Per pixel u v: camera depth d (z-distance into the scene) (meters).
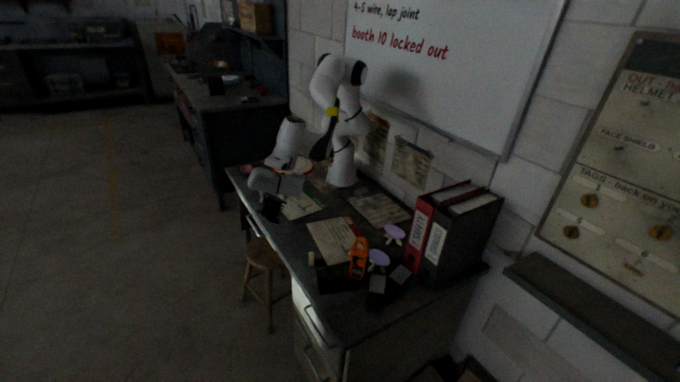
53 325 1.808
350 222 1.493
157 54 4.862
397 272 1.124
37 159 3.402
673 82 0.721
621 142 0.826
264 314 1.940
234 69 3.348
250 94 2.678
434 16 1.233
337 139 1.630
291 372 1.656
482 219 1.122
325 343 1.050
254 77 3.089
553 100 0.965
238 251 2.387
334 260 1.277
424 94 1.370
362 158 1.913
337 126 1.593
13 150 3.544
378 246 1.365
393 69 1.492
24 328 1.784
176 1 5.068
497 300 1.322
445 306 1.281
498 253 1.262
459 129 1.262
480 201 1.131
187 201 2.895
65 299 1.956
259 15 2.371
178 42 4.925
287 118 1.091
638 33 0.750
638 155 0.803
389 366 1.283
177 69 3.281
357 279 1.202
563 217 0.992
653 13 0.743
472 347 1.512
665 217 0.788
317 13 1.946
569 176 0.949
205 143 2.520
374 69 1.606
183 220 2.662
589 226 0.936
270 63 2.696
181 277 2.149
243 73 3.301
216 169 2.585
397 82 1.491
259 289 2.098
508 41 1.022
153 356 1.689
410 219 1.537
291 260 1.268
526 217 1.128
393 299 1.127
